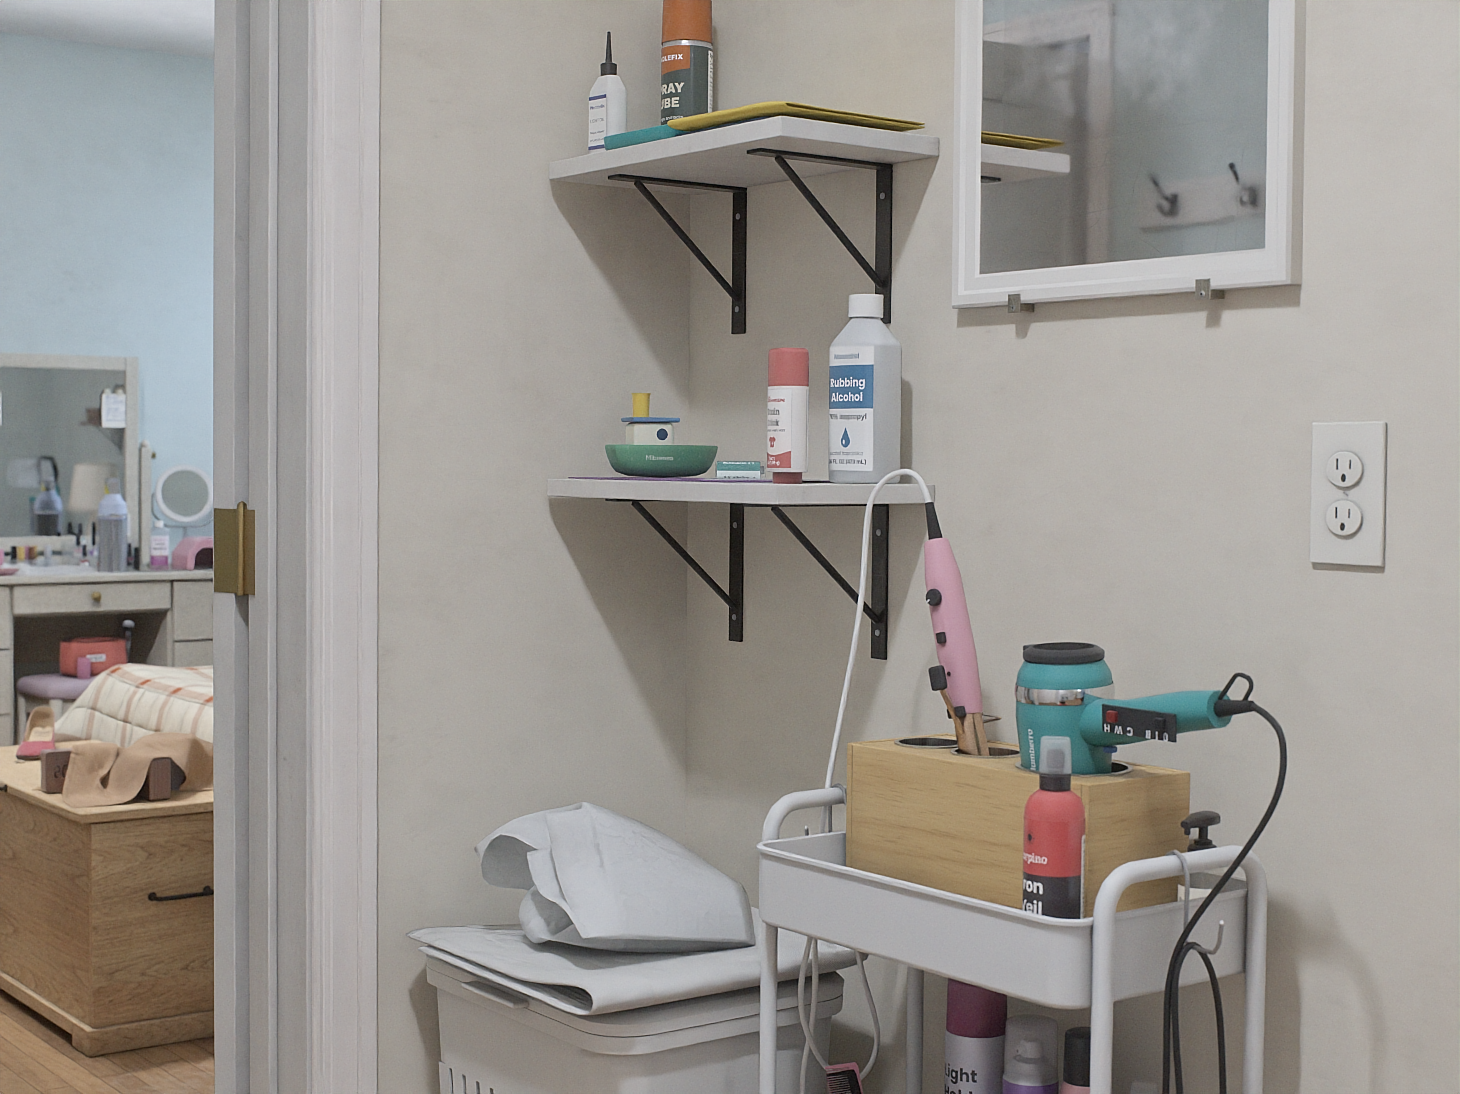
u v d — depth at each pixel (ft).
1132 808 5.586
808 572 7.238
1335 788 5.496
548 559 7.436
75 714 16.351
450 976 6.857
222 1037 7.395
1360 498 5.401
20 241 21.389
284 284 6.966
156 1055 12.683
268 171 6.973
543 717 7.447
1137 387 6.026
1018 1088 6.024
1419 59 5.255
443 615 7.185
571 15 7.413
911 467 6.807
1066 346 6.247
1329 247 5.485
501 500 7.309
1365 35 5.383
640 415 7.277
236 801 7.332
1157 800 5.646
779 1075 6.545
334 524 6.886
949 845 5.908
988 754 6.094
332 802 6.919
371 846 6.985
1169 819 5.679
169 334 22.401
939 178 6.678
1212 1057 5.840
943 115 6.659
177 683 15.497
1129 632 6.065
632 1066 6.214
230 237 7.262
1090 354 6.171
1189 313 5.868
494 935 6.977
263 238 7.009
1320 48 5.496
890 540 6.894
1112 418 6.105
